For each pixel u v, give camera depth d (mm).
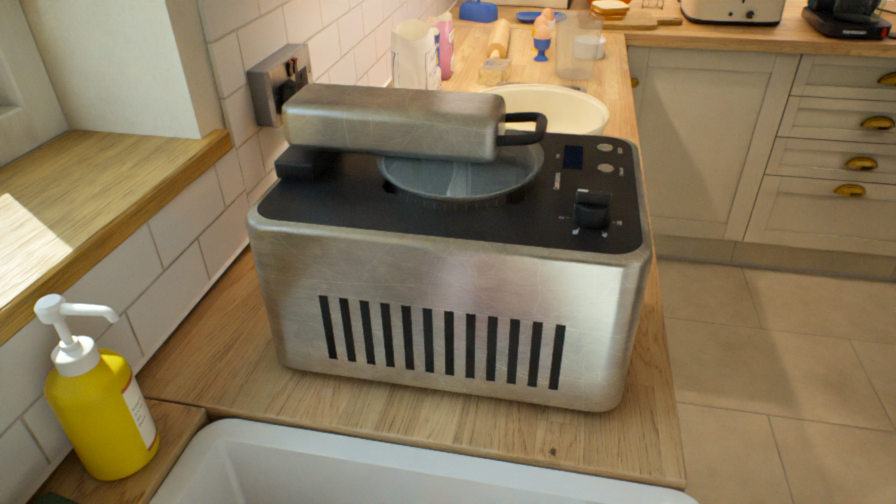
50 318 499
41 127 776
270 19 918
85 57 757
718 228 2270
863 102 1925
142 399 589
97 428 546
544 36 1632
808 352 2004
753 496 1570
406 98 627
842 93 1922
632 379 692
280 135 990
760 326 2116
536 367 614
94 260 602
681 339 2061
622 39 1850
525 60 1685
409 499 635
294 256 595
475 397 672
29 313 533
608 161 686
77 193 672
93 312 498
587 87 1499
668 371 702
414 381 663
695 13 1982
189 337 757
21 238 597
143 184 689
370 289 599
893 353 1997
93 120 809
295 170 646
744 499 1563
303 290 618
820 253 2316
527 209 599
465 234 563
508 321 588
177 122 784
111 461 572
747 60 1922
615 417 647
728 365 1958
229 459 660
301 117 620
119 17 717
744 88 1979
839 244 2211
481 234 562
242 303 812
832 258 2317
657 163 2181
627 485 590
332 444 633
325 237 574
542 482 594
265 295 639
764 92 1974
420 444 629
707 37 1871
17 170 721
